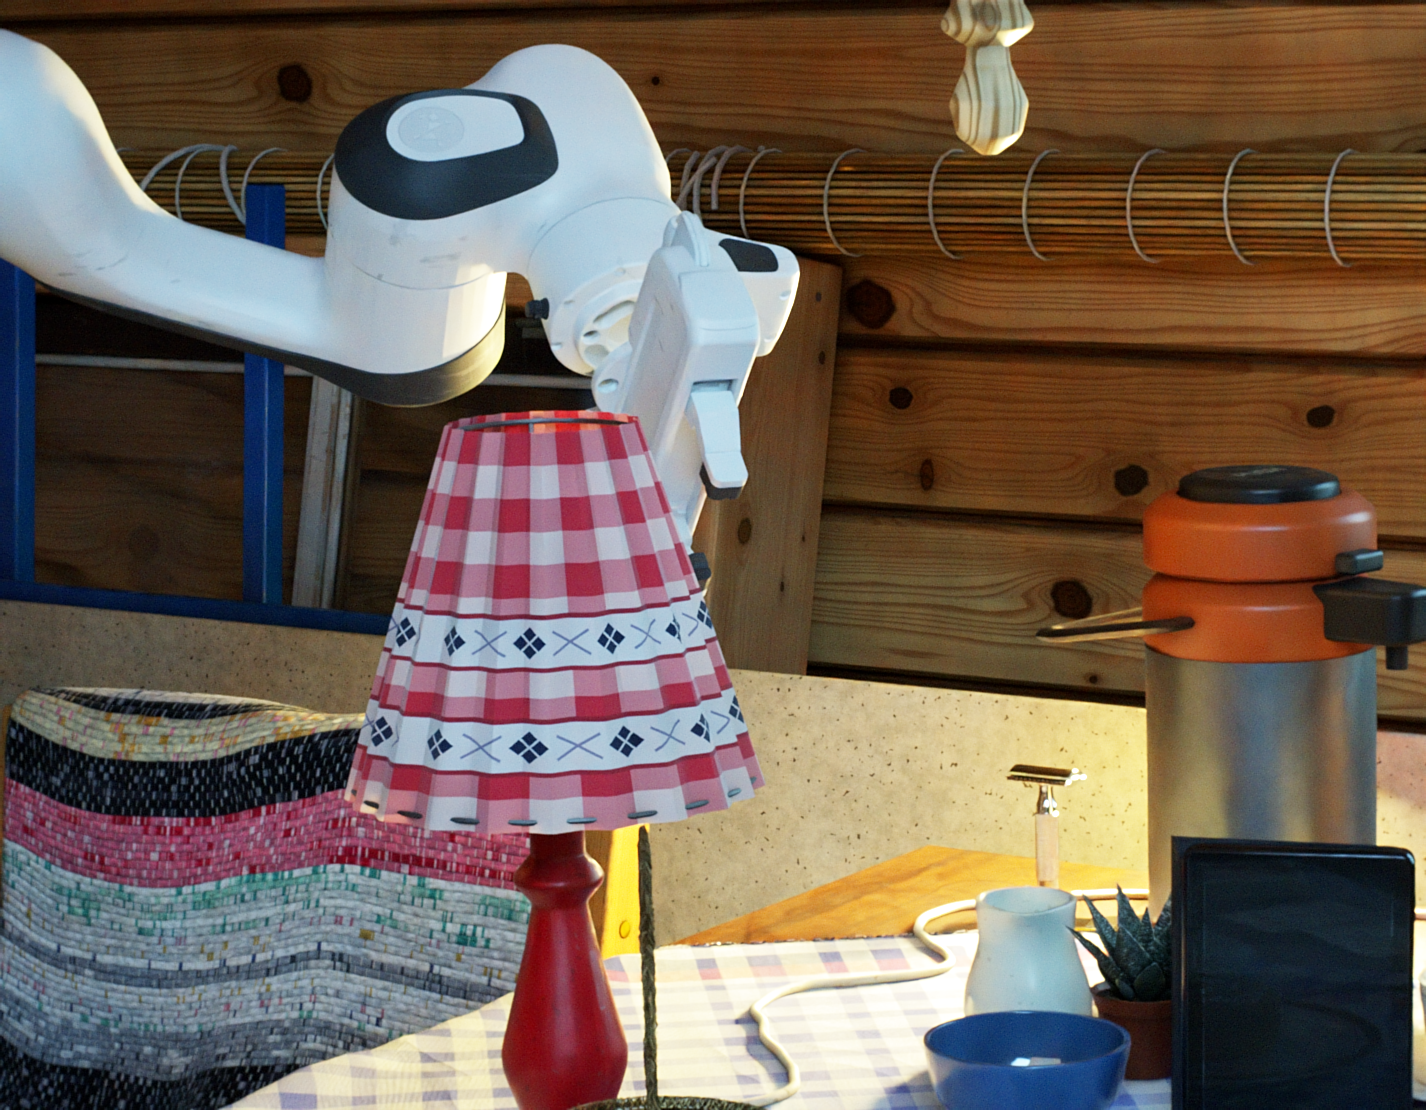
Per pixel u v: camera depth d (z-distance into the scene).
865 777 2.702
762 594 3.054
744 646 3.037
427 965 2.557
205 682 3.060
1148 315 2.972
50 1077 2.743
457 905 2.547
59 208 1.937
